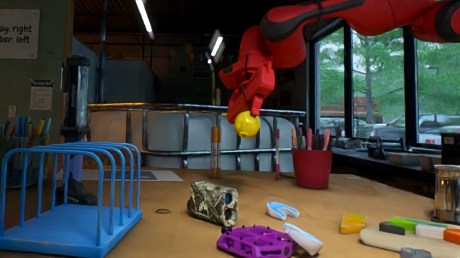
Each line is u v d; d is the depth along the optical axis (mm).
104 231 622
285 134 2361
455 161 2427
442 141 2547
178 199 989
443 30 916
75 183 873
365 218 839
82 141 887
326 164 1207
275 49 1019
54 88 3739
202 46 12551
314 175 1204
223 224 736
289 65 1050
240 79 1049
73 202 857
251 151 2098
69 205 803
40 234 596
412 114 4223
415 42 4284
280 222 785
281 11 976
